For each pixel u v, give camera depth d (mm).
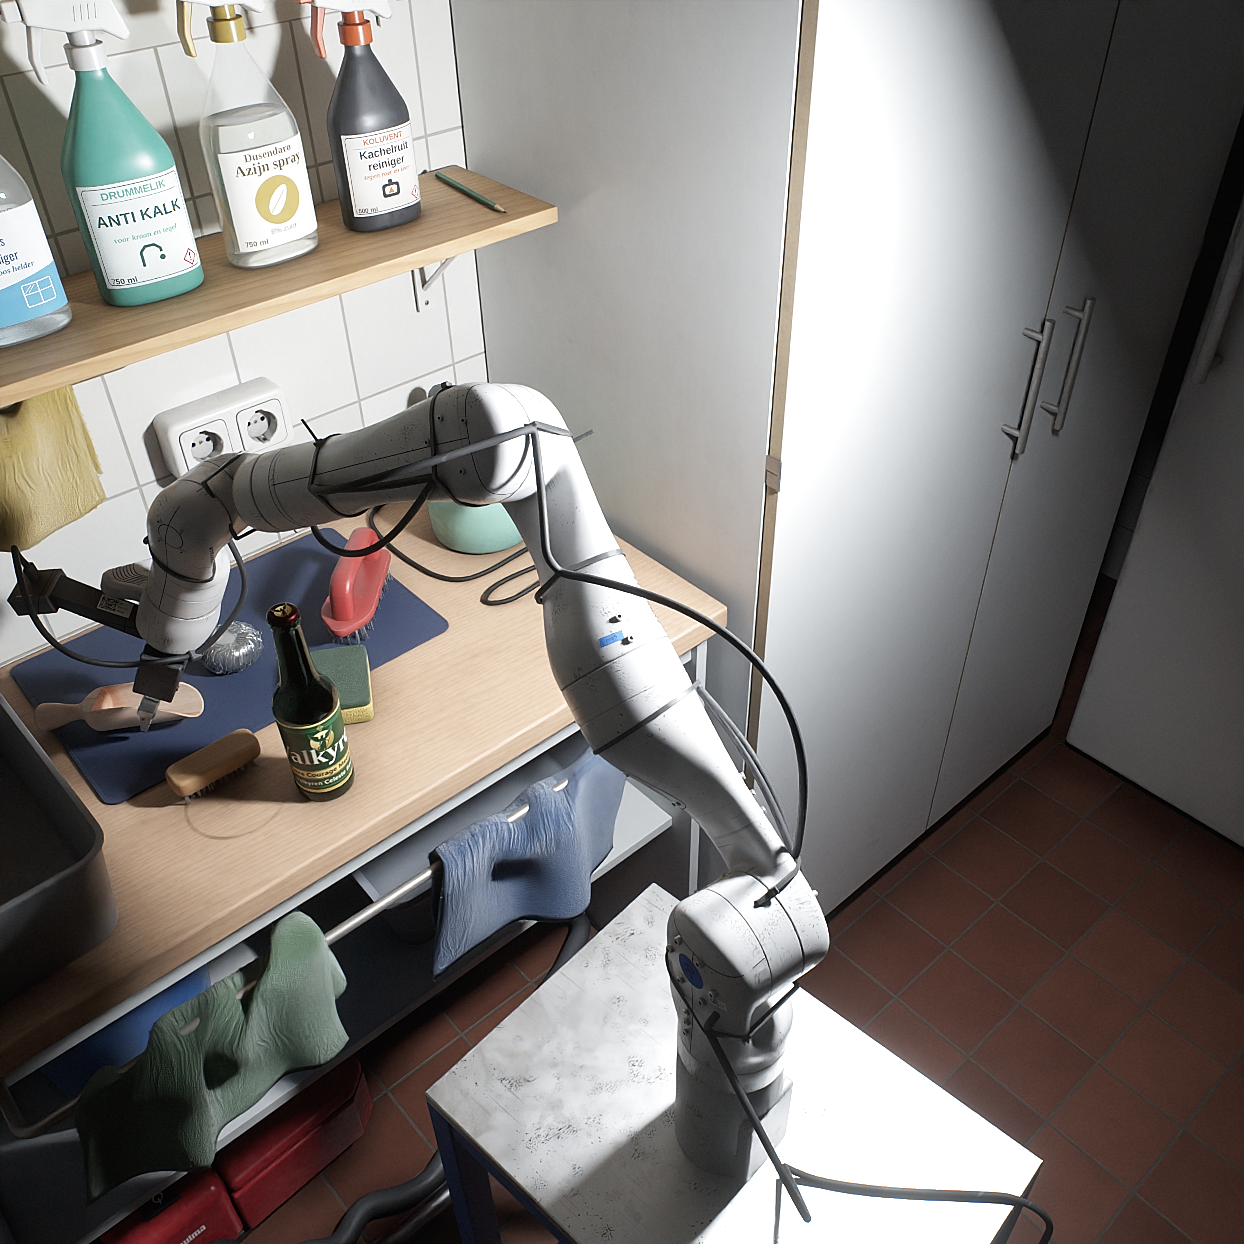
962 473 1560
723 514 1368
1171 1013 1983
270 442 1403
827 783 1753
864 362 1271
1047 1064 1915
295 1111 1685
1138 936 2103
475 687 1309
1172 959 2065
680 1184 1007
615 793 1354
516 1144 1036
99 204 1061
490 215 1301
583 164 1279
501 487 857
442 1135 1107
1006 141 1251
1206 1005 1994
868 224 1157
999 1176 1008
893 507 1475
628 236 1276
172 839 1146
